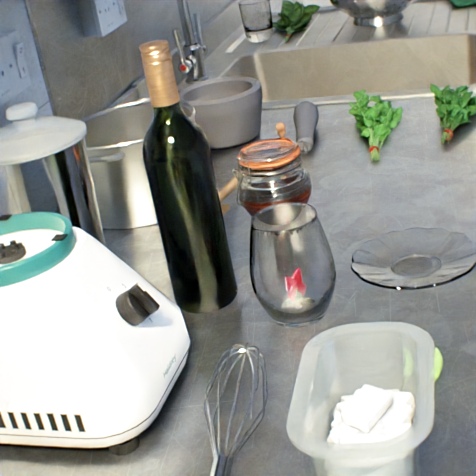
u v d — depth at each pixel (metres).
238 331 0.996
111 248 1.257
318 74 2.132
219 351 0.965
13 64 1.291
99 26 1.573
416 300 0.991
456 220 1.153
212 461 0.759
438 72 2.055
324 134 1.537
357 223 1.195
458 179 1.270
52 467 0.827
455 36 2.011
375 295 1.016
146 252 1.225
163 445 0.831
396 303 0.992
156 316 0.891
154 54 0.937
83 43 1.585
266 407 0.859
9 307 0.802
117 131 1.438
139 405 0.820
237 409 0.864
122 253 1.236
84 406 0.801
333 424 0.746
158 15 1.928
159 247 1.233
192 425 0.853
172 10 2.009
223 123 1.511
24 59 1.315
